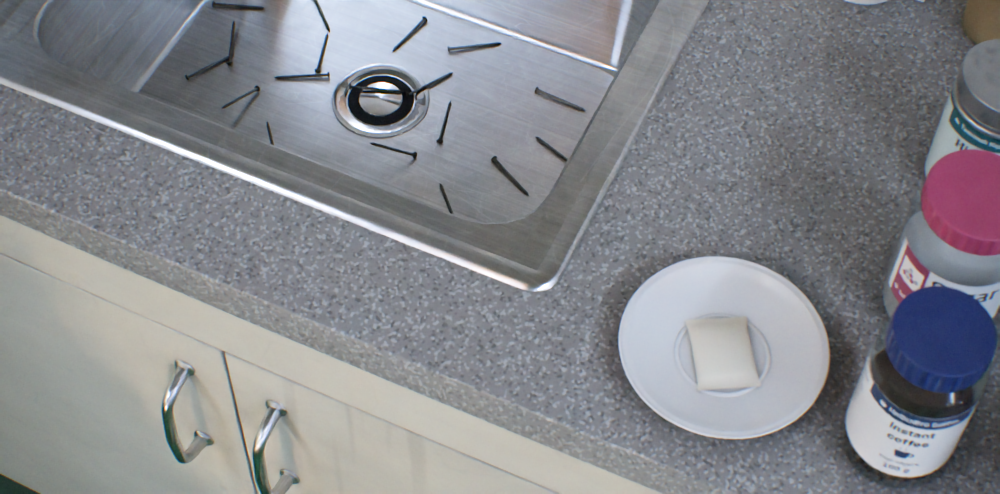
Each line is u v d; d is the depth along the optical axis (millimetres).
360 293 1161
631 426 1099
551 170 1446
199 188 1216
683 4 1332
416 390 1156
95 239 1203
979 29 1303
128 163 1229
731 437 1071
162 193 1212
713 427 1077
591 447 1106
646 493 1208
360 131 1468
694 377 1115
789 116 1265
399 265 1176
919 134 1256
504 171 1441
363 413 1318
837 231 1198
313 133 1468
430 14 1558
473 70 1516
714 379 1109
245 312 1182
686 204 1212
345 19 1553
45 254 1362
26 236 1352
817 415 1105
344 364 1265
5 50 1295
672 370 1116
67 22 1362
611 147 1239
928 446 1019
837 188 1223
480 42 1537
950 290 996
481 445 1267
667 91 1278
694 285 1151
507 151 1458
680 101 1272
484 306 1156
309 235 1191
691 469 1079
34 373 1588
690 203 1212
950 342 973
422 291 1163
